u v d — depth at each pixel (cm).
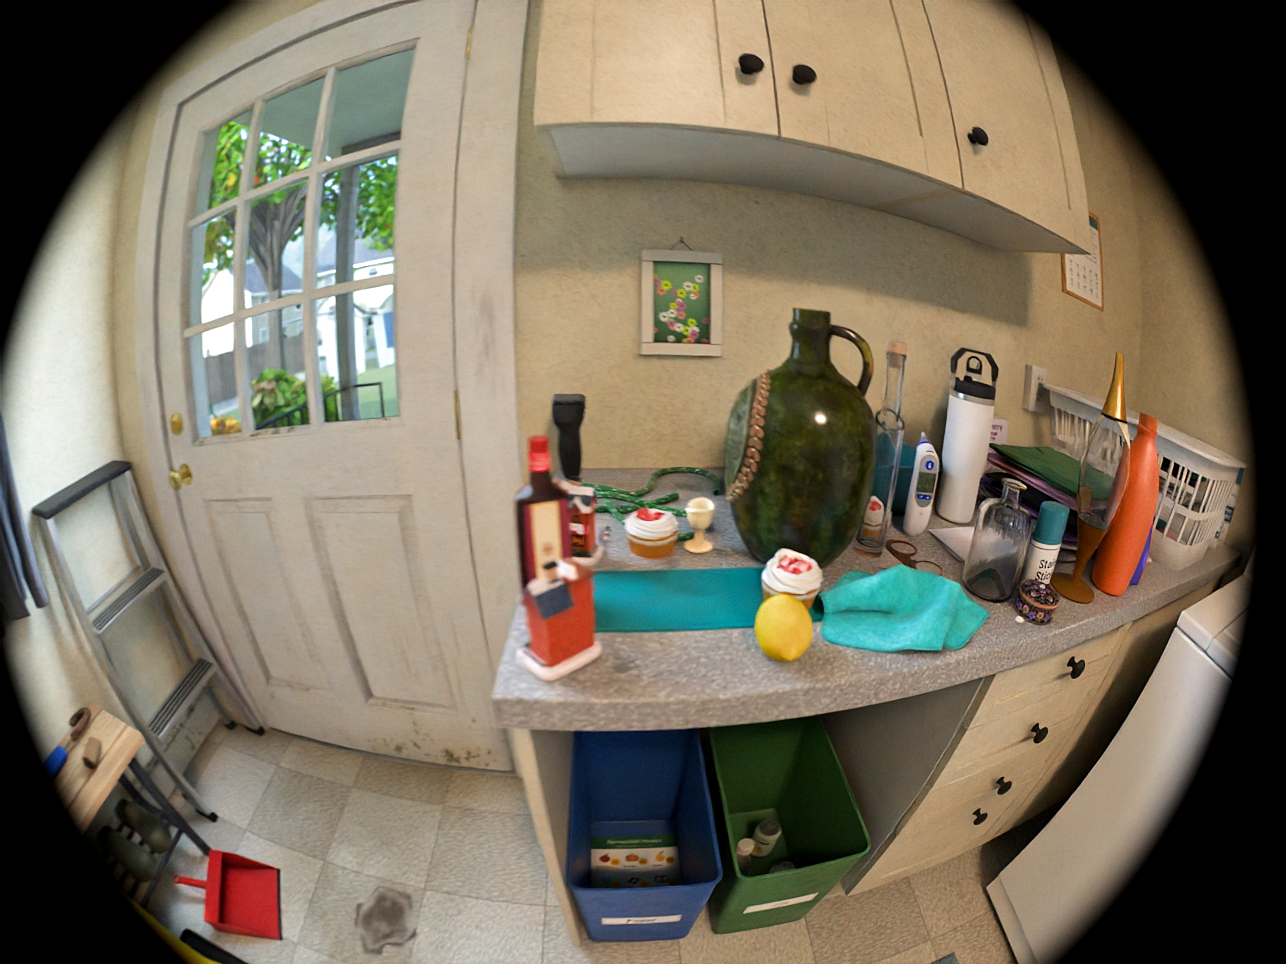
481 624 111.5
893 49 41.4
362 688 120.6
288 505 100.1
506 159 74.9
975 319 87.3
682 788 108.8
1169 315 67.3
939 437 97.5
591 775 108.3
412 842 102.3
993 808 67.3
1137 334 83.8
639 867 100.4
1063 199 47.9
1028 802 69.1
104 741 54.8
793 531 55.6
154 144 56.9
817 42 42.7
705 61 45.4
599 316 88.5
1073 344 87.5
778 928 79.1
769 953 72.4
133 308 77.0
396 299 85.9
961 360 90.9
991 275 83.0
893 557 63.3
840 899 83.6
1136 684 58.6
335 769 121.3
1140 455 39.2
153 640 100.5
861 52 42.6
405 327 87.6
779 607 44.5
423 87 67.9
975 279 83.8
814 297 87.2
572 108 47.8
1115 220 70.4
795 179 69.0
